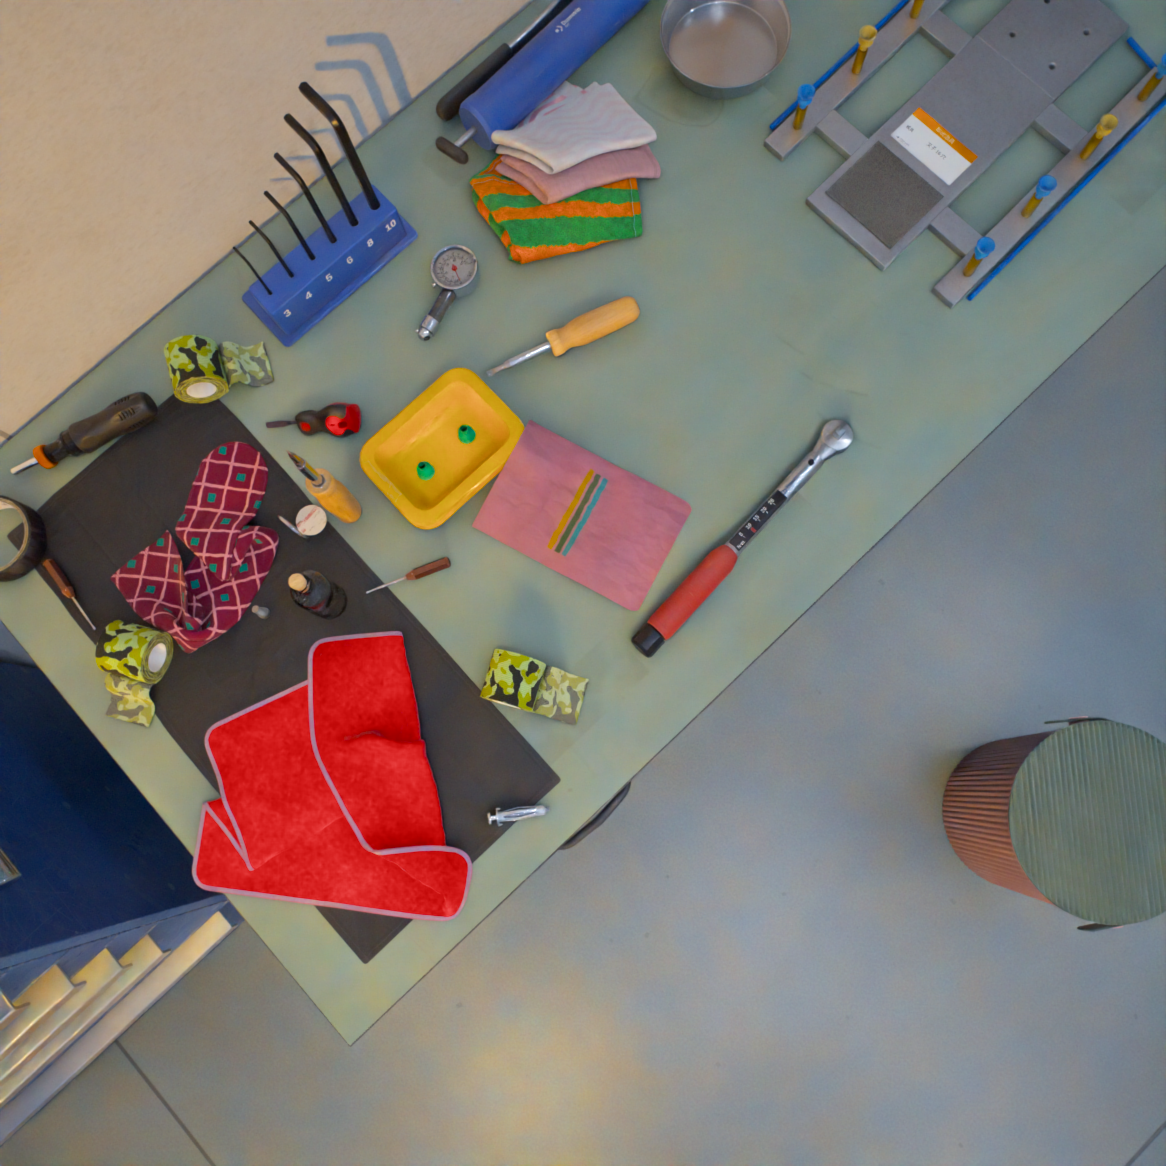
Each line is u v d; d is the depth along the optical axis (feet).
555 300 3.218
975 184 3.260
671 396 3.154
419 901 2.895
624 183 3.223
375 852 2.862
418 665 3.021
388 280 3.242
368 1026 2.848
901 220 3.202
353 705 2.990
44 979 3.138
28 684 4.185
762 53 3.313
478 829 2.935
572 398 3.160
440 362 3.189
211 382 3.063
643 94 3.340
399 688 2.977
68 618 3.070
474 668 3.019
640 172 3.215
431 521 2.998
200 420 3.170
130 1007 4.354
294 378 3.190
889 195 3.218
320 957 2.883
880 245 3.194
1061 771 4.499
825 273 3.216
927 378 3.148
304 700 3.002
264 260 3.264
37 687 4.237
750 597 3.039
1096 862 4.422
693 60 3.314
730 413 3.141
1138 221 3.226
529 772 2.960
